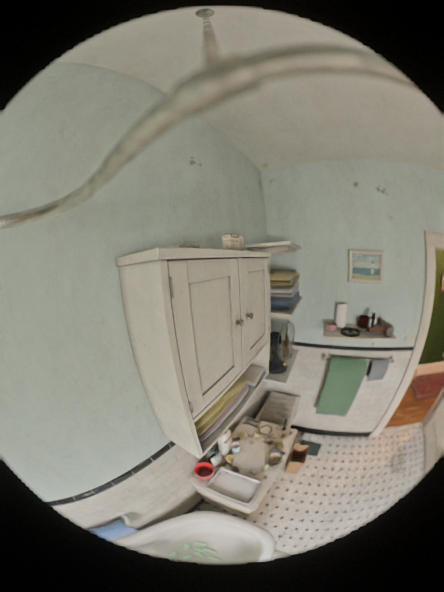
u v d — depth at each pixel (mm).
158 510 299
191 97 53
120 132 327
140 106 345
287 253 1319
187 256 346
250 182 1109
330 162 966
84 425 258
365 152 700
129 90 277
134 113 339
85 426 259
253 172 1168
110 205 364
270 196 1311
